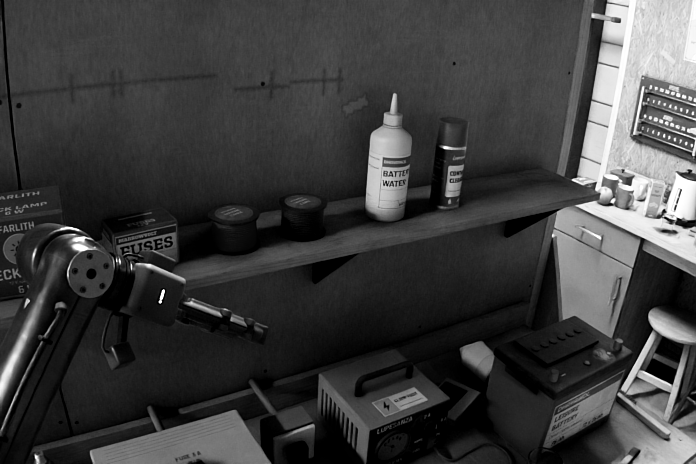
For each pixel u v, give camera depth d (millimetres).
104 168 886
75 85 812
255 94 975
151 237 826
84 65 808
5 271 722
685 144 2623
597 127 3186
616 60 2987
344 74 1049
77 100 823
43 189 790
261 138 1013
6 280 727
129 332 1020
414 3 1064
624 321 2613
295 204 969
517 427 1168
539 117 1366
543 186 1308
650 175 2845
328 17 987
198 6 864
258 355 1198
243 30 918
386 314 1349
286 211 964
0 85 751
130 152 899
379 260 1272
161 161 933
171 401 1127
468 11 1136
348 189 1155
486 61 1212
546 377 1101
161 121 907
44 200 754
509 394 1174
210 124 954
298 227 965
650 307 2721
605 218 2528
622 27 2907
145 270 635
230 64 930
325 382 1156
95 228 915
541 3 1230
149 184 937
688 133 2598
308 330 1243
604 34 3014
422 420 1107
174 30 860
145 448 926
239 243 909
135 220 833
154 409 1093
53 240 551
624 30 2901
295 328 1222
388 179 1027
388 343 1392
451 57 1160
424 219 1087
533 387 1107
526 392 1131
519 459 1159
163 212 865
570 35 1317
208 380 1155
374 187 1043
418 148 1207
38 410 498
